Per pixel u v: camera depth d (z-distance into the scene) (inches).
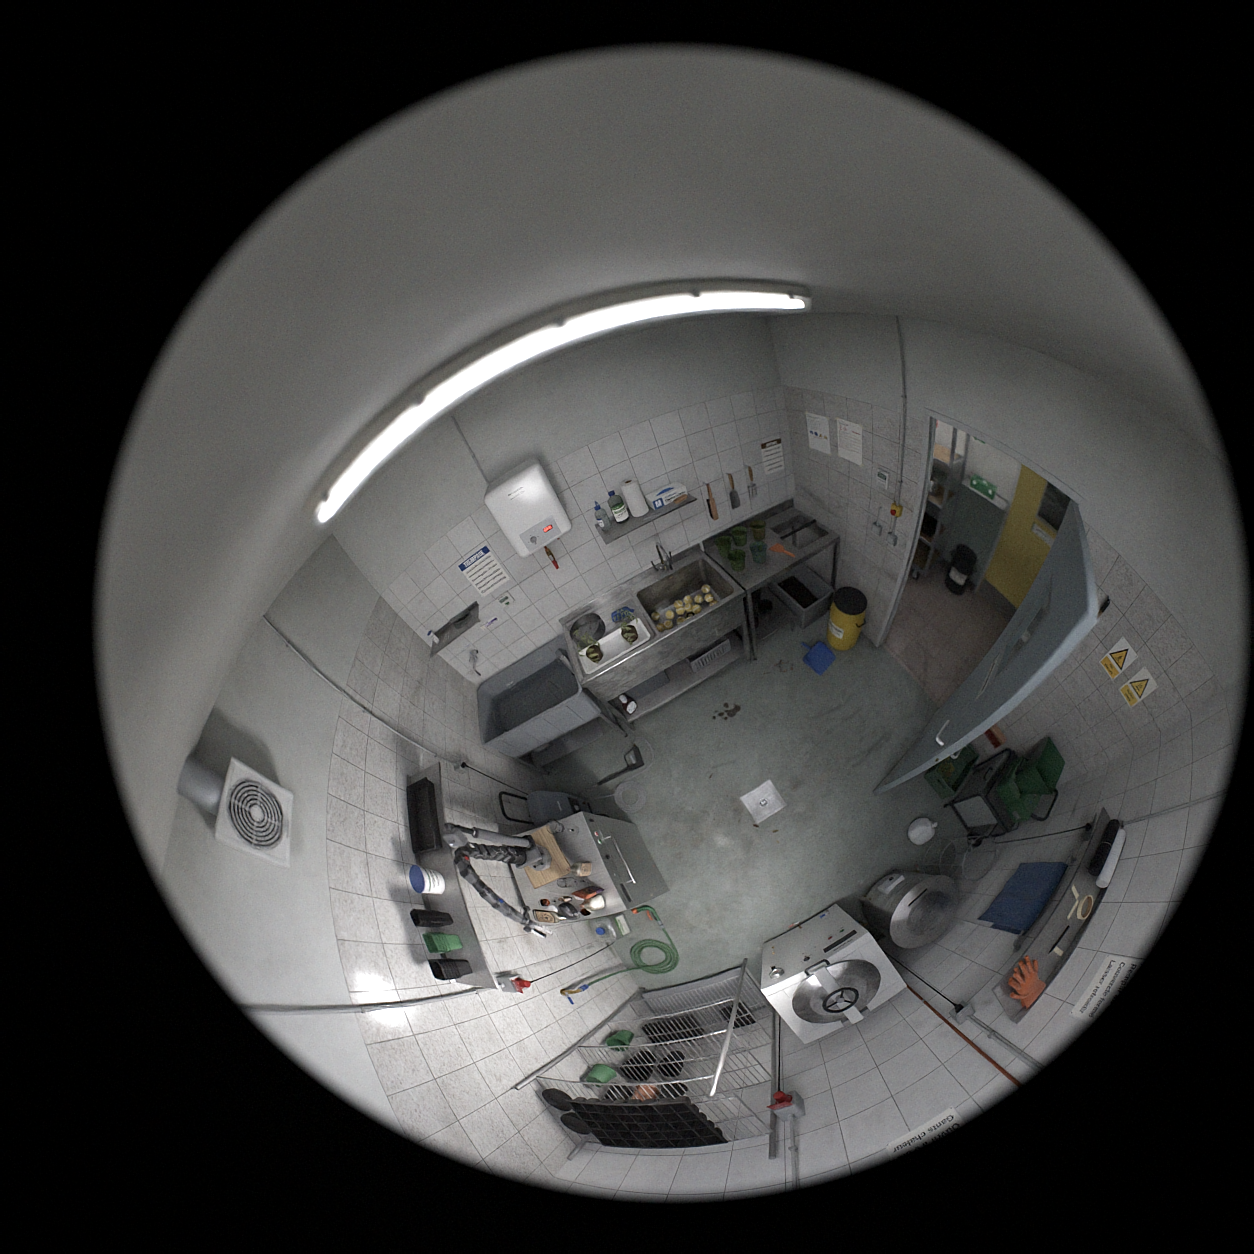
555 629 90.22
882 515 65.47
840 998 13.51
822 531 89.16
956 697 53.47
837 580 100.88
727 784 82.33
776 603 109.26
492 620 77.73
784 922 48.90
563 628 88.94
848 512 77.78
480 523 60.69
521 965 25.20
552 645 91.21
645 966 44.48
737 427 72.86
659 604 96.49
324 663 28.64
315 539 24.32
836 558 91.13
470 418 44.16
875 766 70.62
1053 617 14.08
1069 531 12.68
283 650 18.30
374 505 41.85
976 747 53.96
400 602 59.22
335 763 22.57
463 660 80.32
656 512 72.96
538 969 27.07
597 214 2.94
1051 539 39.17
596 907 37.55
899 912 26.41
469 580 67.41
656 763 92.25
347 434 9.29
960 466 68.89
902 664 86.82
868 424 51.58
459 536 59.61
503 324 11.80
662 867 69.45
